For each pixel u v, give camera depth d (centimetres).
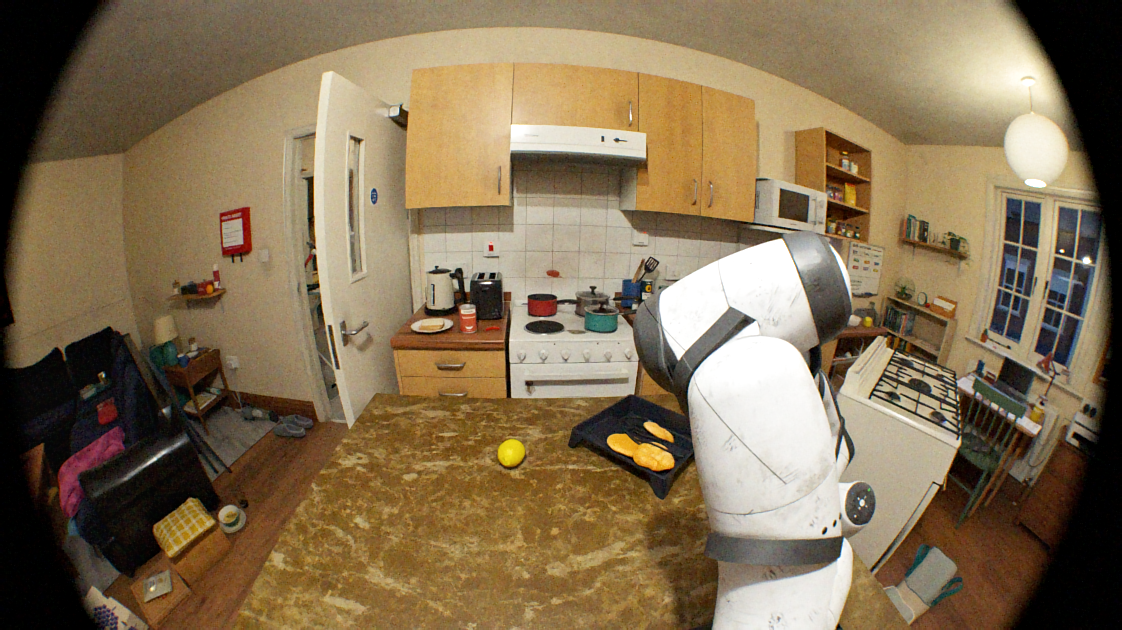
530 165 181.3
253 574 85.4
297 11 88.7
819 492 16.5
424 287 196.6
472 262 194.4
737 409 19.2
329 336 114.5
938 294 177.4
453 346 143.6
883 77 108.3
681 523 73.7
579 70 140.0
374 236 144.6
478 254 193.4
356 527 65.8
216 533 85.9
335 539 60.5
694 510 77.5
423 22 137.1
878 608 32.4
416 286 194.5
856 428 95.1
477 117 143.4
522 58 162.0
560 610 52.0
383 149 141.9
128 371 91.1
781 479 17.0
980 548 54.9
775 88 174.1
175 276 168.4
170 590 46.3
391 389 166.8
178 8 37.6
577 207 190.5
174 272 167.2
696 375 23.3
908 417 75.7
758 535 17.5
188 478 94.8
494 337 147.5
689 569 59.8
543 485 88.7
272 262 180.3
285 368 202.5
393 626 43.1
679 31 145.3
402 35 147.7
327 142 95.4
